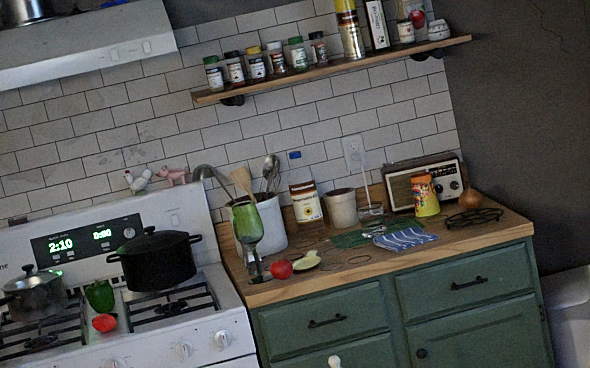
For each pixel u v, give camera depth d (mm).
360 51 4096
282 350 3735
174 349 3652
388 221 4175
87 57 3632
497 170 4431
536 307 3876
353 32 4077
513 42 4355
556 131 4448
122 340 3614
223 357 3687
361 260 3789
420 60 4293
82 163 4133
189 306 3812
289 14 4179
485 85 4364
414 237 3876
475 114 4376
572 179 4495
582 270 4385
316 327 3743
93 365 3613
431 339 3828
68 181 4135
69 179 4133
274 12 4168
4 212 4110
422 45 4087
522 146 4433
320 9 4197
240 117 4209
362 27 4238
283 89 4222
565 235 4529
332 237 4111
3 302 3784
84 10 3947
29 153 4091
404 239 3883
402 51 4075
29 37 3686
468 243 3781
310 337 3745
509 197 4459
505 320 3869
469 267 3807
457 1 4288
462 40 4108
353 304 3754
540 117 4426
